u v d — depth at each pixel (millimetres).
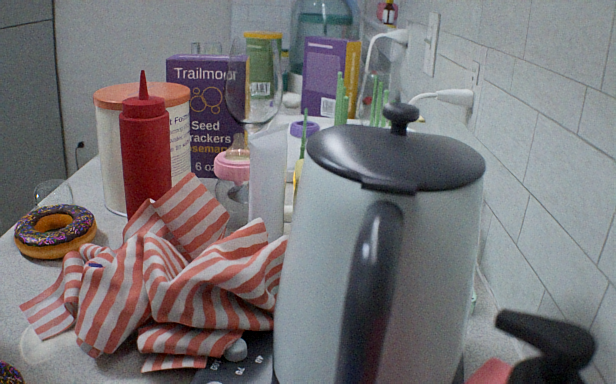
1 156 1786
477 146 574
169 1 2066
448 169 255
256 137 465
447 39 724
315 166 274
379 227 214
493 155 519
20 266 487
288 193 717
